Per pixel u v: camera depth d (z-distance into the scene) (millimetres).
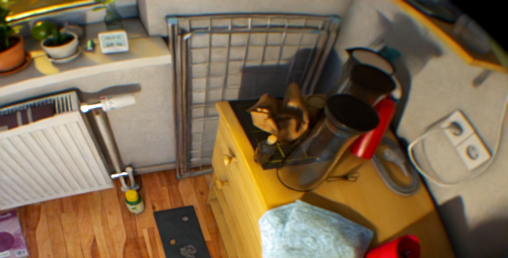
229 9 671
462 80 455
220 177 1073
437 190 682
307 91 1112
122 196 1584
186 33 757
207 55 865
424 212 684
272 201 703
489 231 534
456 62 441
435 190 689
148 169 1579
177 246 1497
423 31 468
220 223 1457
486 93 410
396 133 763
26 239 1536
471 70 414
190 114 1190
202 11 673
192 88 1029
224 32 727
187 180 1598
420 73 566
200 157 1572
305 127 699
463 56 318
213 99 1111
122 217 1552
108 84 937
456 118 520
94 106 913
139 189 1592
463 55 317
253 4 653
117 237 1524
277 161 730
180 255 1484
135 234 1525
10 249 1511
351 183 712
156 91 1017
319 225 652
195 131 1323
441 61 481
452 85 491
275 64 935
